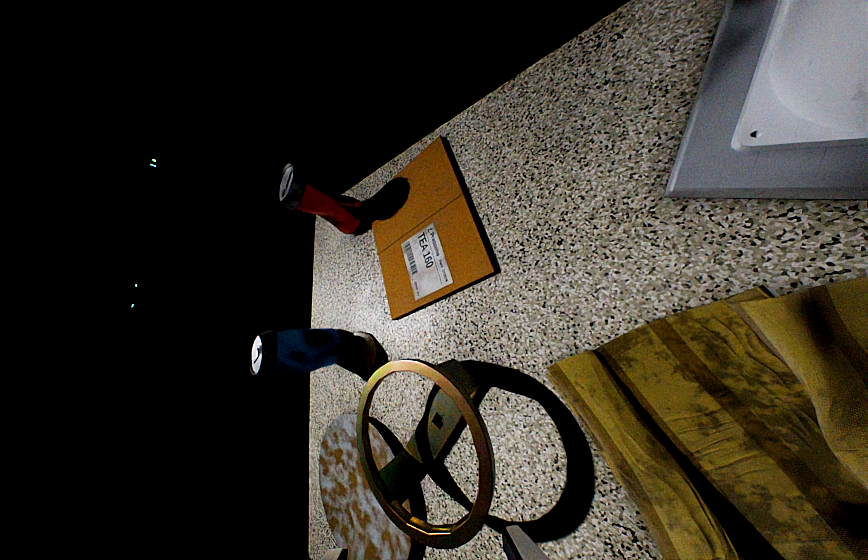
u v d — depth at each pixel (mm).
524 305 188
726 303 122
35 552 1747
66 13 993
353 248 341
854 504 93
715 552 103
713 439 119
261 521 1383
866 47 79
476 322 211
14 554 1675
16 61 1199
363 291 314
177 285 2749
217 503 1816
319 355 287
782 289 112
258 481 1545
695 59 140
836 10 83
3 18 1038
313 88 1511
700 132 128
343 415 291
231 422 2815
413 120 1301
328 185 1934
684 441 125
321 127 1810
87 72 1285
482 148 228
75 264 2119
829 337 97
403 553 215
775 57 109
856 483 93
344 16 834
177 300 2731
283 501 1345
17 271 1857
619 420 135
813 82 95
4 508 1672
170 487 2452
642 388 138
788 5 109
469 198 230
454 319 225
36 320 1905
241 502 1620
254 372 243
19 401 1781
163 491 2402
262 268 2704
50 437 1876
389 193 295
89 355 2039
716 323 123
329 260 379
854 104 89
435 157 255
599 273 160
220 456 2872
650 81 153
